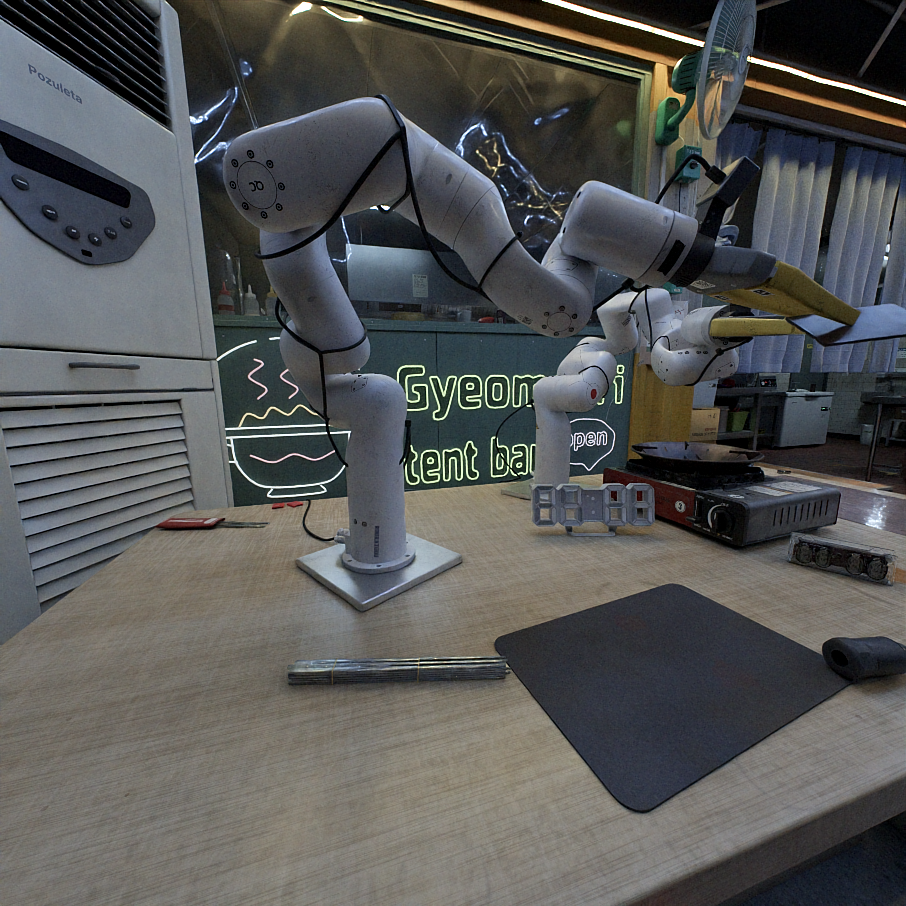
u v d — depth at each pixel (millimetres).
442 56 1758
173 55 945
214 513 951
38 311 709
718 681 397
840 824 287
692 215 1989
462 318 1879
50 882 244
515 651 445
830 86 2106
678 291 1976
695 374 788
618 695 381
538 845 260
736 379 5959
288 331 529
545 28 1645
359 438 583
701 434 2399
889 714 358
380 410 574
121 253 837
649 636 468
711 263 417
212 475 1089
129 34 943
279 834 268
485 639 470
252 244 4056
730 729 342
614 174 2780
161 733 348
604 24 1712
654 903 239
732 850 257
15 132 667
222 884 242
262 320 1544
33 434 715
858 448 5840
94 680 412
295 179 367
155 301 919
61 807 288
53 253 728
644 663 423
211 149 2424
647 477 896
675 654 436
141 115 876
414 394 1759
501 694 387
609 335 1105
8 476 676
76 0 774
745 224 3708
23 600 700
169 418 973
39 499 729
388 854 256
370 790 297
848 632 474
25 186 679
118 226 830
